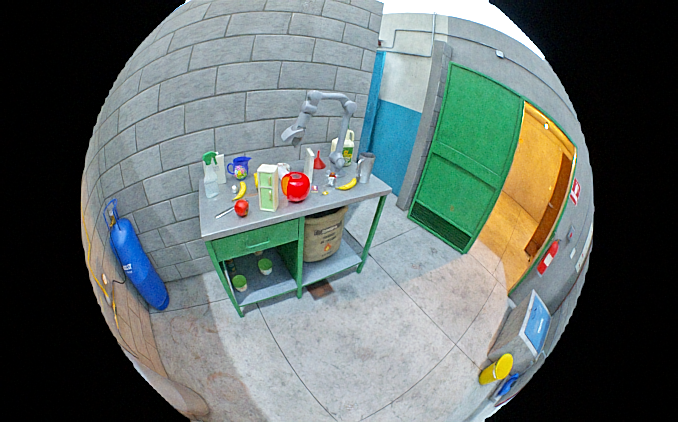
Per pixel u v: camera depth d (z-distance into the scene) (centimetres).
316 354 116.2
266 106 110.7
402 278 183.9
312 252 153.5
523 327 79.2
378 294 166.9
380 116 291.8
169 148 85.3
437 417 58.1
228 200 98.0
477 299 162.8
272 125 121.0
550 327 58.7
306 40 93.5
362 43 111.8
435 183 222.0
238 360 97.2
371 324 142.1
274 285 140.1
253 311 135.1
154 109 63.2
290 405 76.3
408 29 183.4
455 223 217.1
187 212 115.2
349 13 88.6
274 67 96.7
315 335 129.2
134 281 71.7
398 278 183.5
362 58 121.0
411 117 246.4
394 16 185.8
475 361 101.5
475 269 199.4
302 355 113.7
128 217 79.0
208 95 84.2
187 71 64.8
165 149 83.5
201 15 37.6
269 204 94.1
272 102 111.2
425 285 178.4
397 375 103.9
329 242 157.5
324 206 107.4
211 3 32.7
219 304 130.8
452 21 119.4
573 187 65.0
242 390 76.4
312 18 82.5
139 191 80.7
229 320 122.4
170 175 94.4
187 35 44.5
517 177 398.3
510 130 131.1
